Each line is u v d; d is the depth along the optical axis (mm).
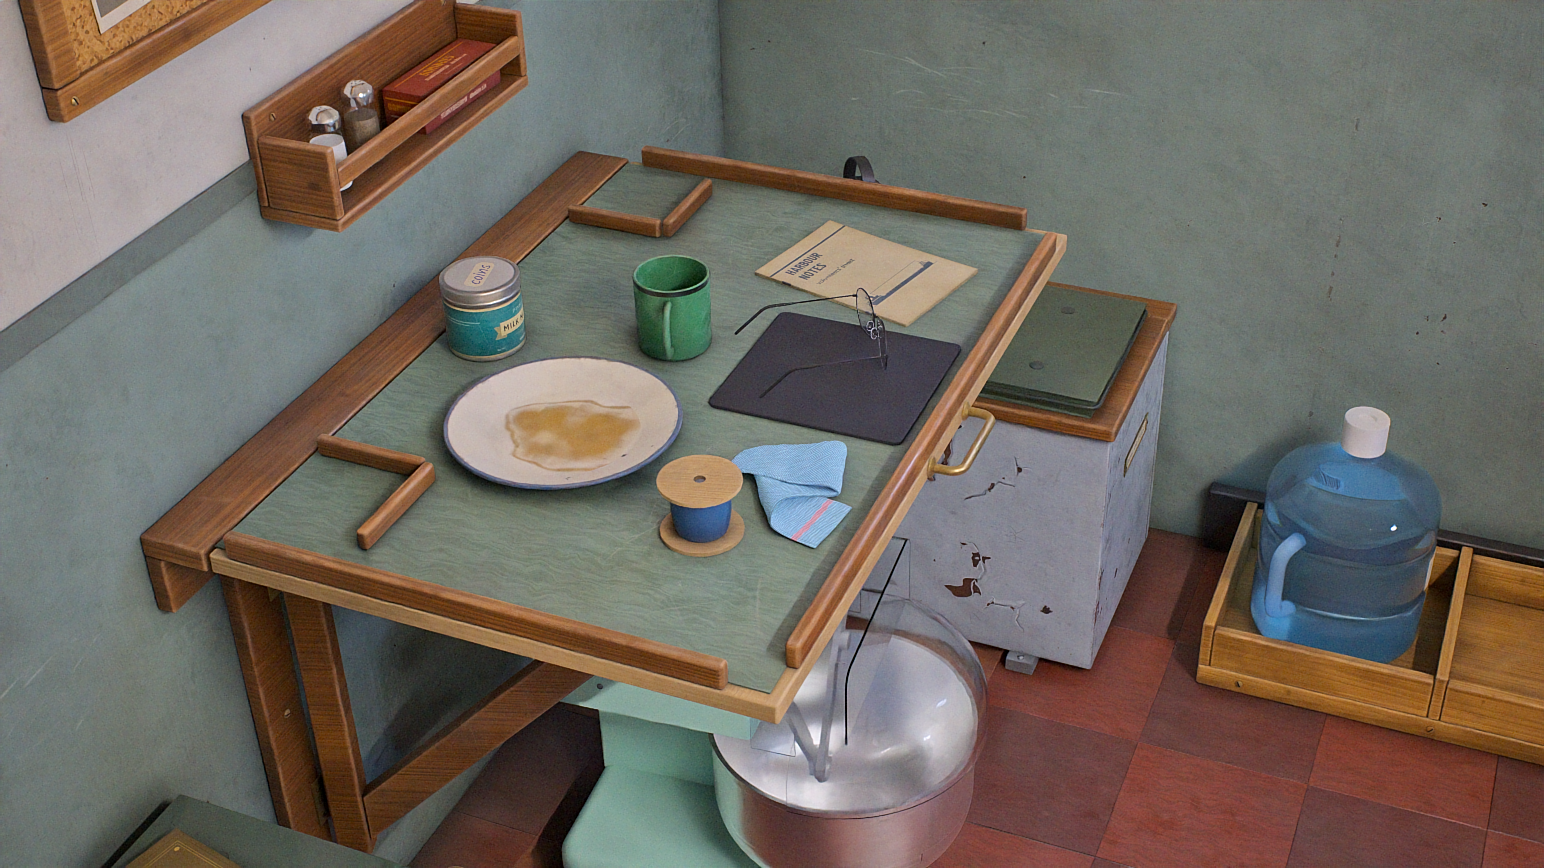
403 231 2152
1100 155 2718
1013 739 2630
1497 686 2643
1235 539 2811
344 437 1954
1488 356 2649
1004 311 2087
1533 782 2537
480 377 2044
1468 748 2593
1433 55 2460
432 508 1848
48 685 1745
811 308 2151
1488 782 2539
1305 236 2661
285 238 1948
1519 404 2669
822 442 1903
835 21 2770
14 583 1677
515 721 2072
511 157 2347
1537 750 2550
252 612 1986
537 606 1720
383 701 2319
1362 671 2593
